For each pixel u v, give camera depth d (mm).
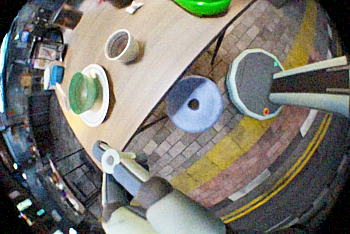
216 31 167
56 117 1746
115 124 257
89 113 270
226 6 124
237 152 910
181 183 1108
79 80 226
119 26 212
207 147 971
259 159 858
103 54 236
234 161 929
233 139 903
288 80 357
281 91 420
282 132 753
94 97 224
